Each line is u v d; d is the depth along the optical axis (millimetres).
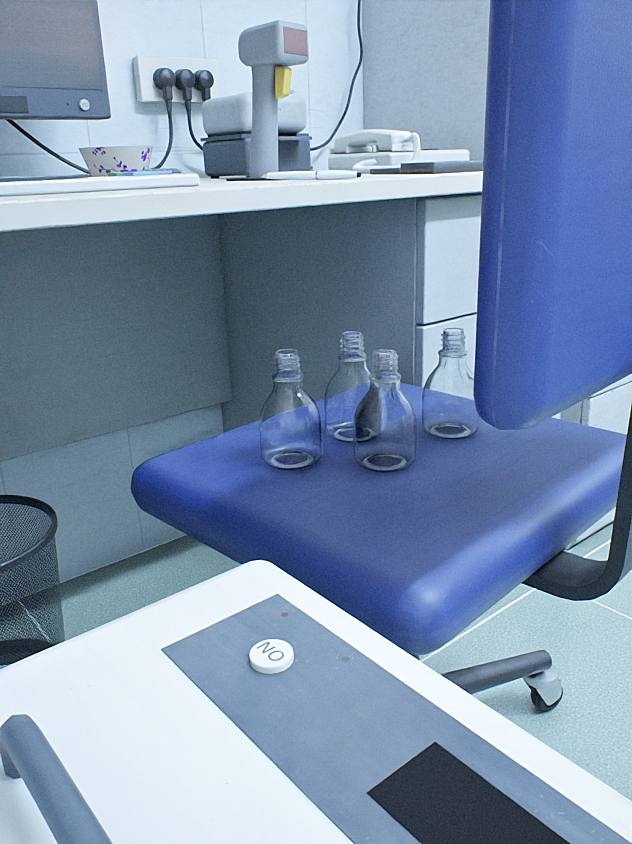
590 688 1098
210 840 264
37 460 1342
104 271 1281
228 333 1475
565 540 671
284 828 267
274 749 302
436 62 1438
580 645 1195
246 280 1377
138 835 267
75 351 1283
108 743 310
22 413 1250
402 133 1246
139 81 1267
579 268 446
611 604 1300
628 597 1318
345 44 1551
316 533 622
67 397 1295
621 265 490
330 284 1188
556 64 382
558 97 389
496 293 432
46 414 1278
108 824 271
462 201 1038
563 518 664
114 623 392
